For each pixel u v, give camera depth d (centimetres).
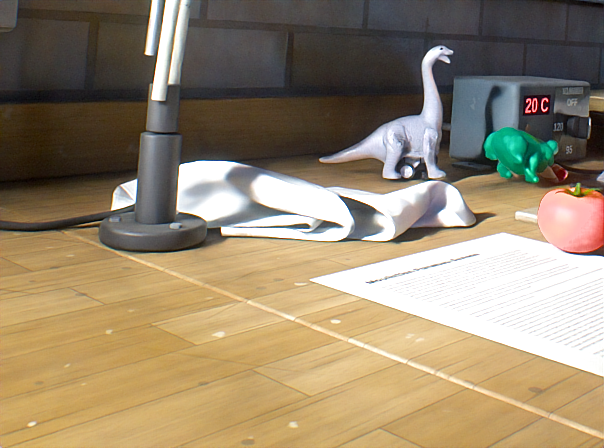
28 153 80.8
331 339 46.0
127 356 42.0
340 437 35.3
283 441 34.6
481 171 104.1
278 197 67.8
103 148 86.5
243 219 68.8
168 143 62.4
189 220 64.0
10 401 36.5
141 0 91.8
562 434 36.9
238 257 60.3
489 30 139.2
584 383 42.5
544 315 52.1
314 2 110.4
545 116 109.3
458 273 59.8
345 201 71.3
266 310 50.3
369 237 67.6
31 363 40.4
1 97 81.0
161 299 50.5
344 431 35.8
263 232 65.8
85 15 87.1
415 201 70.8
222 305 50.2
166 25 62.1
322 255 62.3
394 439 35.4
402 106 120.3
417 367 43.4
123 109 88.0
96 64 88.2
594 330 50.0
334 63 113.4
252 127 100.6
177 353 42.8
